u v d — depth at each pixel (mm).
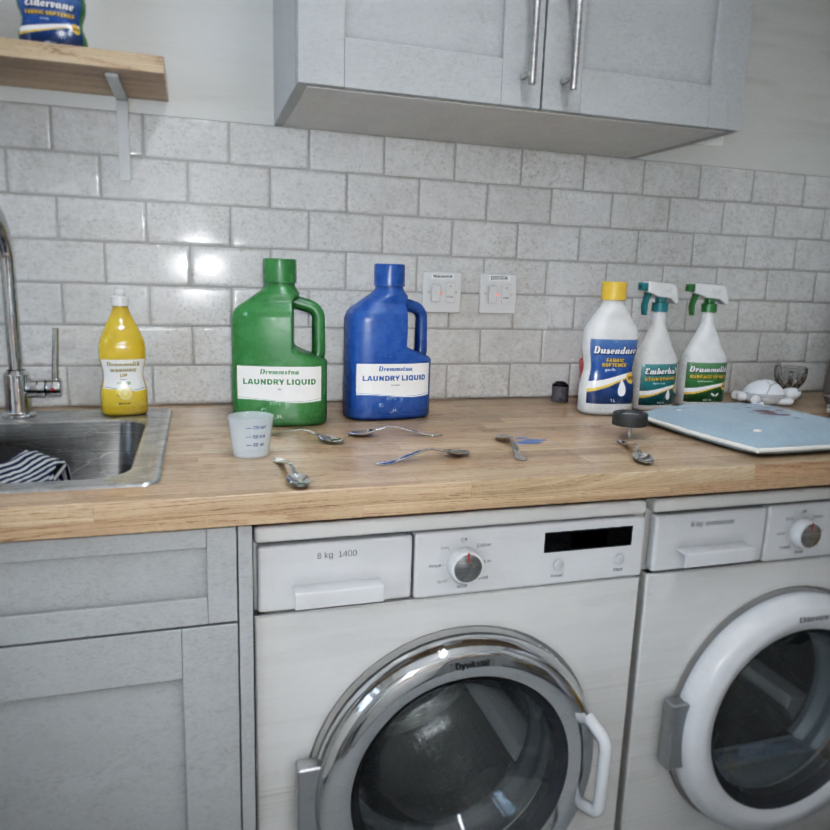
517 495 952
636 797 1199
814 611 1174
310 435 1163
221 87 1314
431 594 1004
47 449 1199
